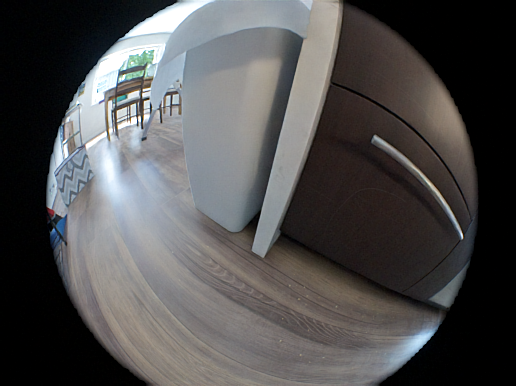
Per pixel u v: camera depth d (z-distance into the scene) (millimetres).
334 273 365
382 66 66
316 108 142
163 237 350
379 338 159
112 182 445
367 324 218
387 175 151
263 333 221
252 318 248
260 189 396
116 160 596
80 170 278
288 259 387
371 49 55
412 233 150
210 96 199
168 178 552
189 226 404
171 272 284
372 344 151
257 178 335
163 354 104
